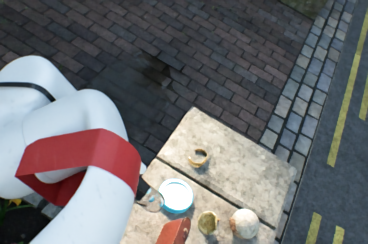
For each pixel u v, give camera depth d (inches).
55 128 14.23
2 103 15.93
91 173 12.39
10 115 15.55
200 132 50.96
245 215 41.70
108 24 115.64
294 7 155.22
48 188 15.19
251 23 140.10
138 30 118.25
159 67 111.22
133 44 113.93
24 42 101.38
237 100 112.71
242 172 48.98
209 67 118.15
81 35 109.29
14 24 104.09
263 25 141.34
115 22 117.24
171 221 40.48
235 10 141.76
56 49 103.23
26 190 15.04
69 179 16.02
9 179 14.47
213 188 46.57
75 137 13.49
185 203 43.12
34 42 102.28
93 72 102.34
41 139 14.16
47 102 16.32
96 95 14.92
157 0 130.91
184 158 47.66
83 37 109.06
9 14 105.69
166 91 106.28
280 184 49.73
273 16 147.24
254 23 140.27
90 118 13.78
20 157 14.29
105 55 107.47
